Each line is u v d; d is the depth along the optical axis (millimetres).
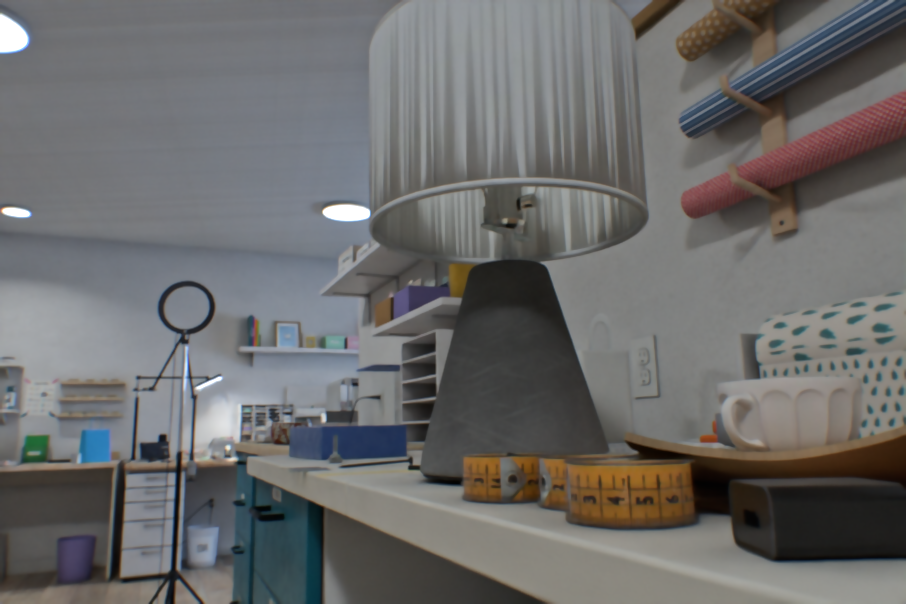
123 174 3962
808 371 816
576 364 567
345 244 5568
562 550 276
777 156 966
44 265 5103
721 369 1125
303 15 2482
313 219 4888
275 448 1867
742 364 895
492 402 527
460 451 522
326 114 3265
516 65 513
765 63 998
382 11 2468
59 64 2773
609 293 1419
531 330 551
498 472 400
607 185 519
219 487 5326
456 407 542
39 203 4424
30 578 4580
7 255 5017
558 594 277
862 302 780
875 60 906
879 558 218
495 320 556
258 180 4104
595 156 517
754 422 581
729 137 1136
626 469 292
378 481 582
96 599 3954
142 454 4826
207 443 5346
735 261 1110
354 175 4058
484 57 516
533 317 557
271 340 5683
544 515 339
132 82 2928
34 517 4806
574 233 718
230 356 5529
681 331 1217
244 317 5627
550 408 525
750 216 1086
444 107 520
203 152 3676
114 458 4927
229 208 4607
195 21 2504
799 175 957
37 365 4973
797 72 957
